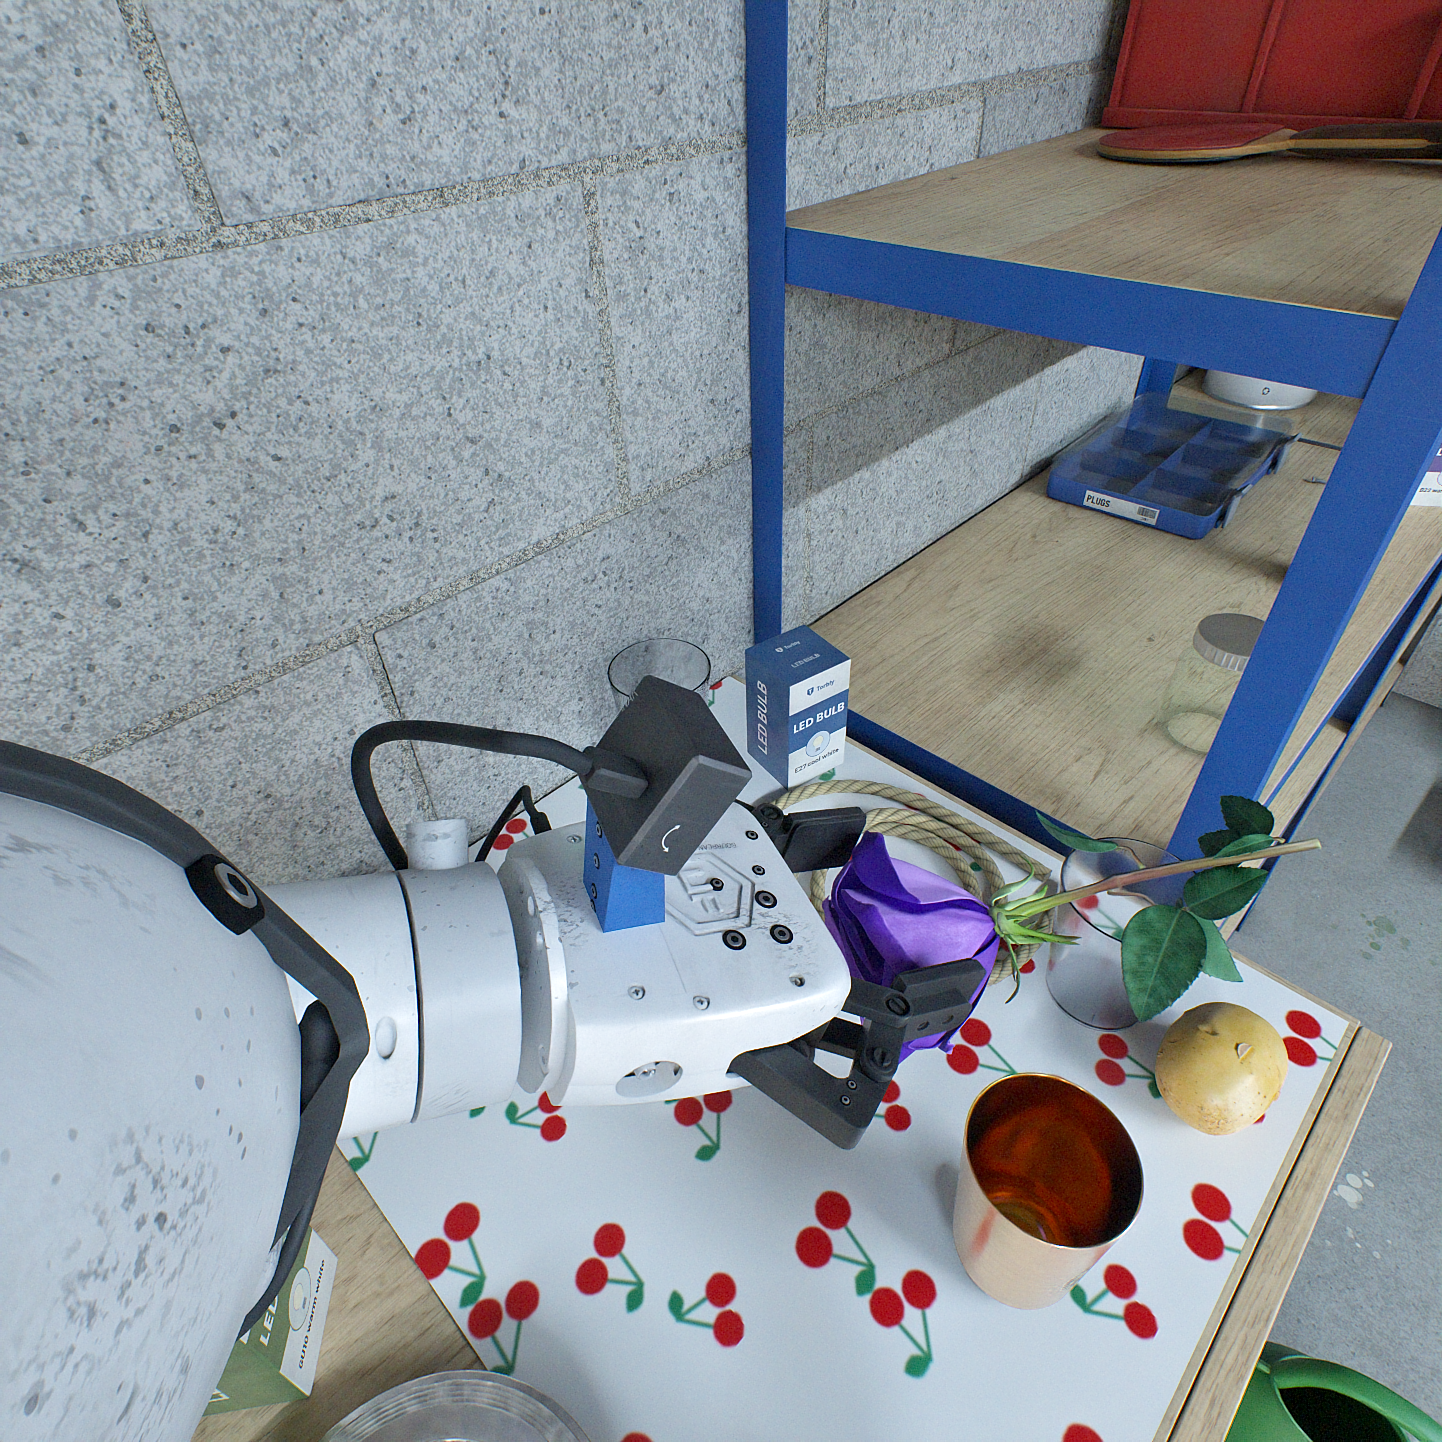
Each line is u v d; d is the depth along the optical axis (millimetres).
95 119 373
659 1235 492
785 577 882
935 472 1008
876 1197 502
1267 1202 495
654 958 276
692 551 762
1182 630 913
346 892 256
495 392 559
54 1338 54
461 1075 250
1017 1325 454
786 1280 473
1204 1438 421
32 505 412
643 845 247
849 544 942
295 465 489
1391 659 1272
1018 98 819
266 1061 83
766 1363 445
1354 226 554
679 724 246
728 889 311
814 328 752
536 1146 531
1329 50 760
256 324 446
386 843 302
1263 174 690
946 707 833
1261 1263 474
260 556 497
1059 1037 572
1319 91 776
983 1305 461
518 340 555
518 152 505
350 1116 239
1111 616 938
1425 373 419
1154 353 499
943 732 806
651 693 258
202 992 75
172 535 460
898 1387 436
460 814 697
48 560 426
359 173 451
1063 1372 438
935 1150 521
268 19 399
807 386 778
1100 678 858
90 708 467
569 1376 444
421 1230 499
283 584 513
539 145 513
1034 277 525
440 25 450
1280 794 1275
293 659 542
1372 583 966
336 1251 494
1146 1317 455
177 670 491
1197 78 832
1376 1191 1331
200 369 437
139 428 429
